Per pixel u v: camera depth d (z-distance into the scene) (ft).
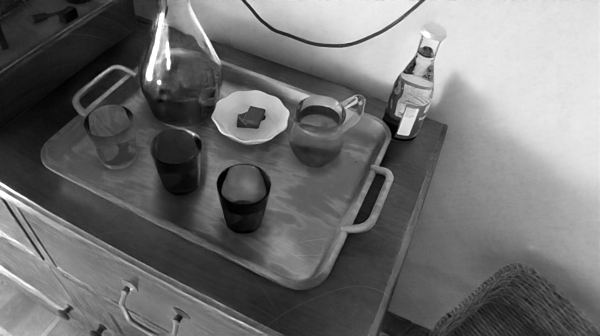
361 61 2.156
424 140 2.001
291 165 1.802
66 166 1.677
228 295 1.416
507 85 1.903
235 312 1.384
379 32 1.883
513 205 2.344
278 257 1.514
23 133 1.791
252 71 2.055
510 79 1.878
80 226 1.526
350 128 1.969
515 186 2.253
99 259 1.764
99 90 2.016
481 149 2.195
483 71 1.911
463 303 2.197
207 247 1.416
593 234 2.228
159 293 1.709
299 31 2.192
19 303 3.736
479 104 2.030
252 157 1.810
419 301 3.386
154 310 1.916
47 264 2.284
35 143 1.761
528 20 1.676
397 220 1.684
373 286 1.488
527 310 2.481
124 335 2.766
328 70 2.279
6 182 1.616
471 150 2.226
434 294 3.235
